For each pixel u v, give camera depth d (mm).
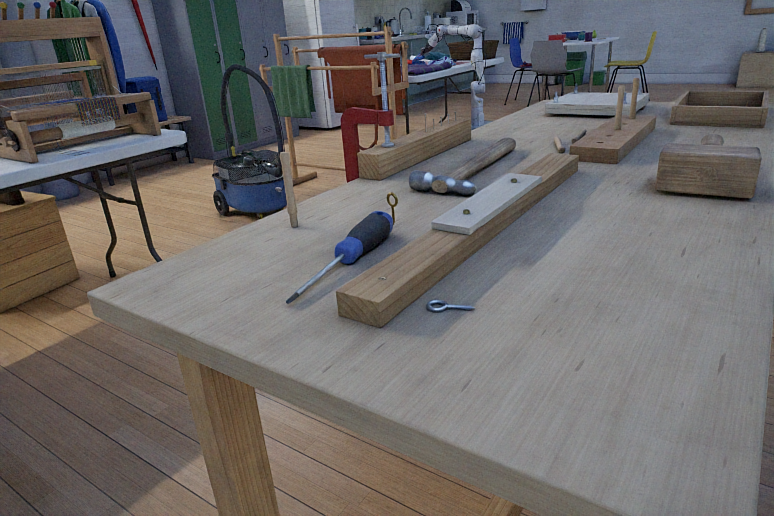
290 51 6075
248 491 728
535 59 6043
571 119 1291
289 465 1493
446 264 549
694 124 1136
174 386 1866
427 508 1332
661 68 7892
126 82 4566
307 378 409
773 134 1020
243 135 5400
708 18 7362
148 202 3983
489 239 629
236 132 5326
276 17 5475
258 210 3347
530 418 353
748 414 343
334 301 520
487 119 6204
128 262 2934
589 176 847
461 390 384
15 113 1771
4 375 1998
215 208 3736
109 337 2204
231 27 5058
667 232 621
